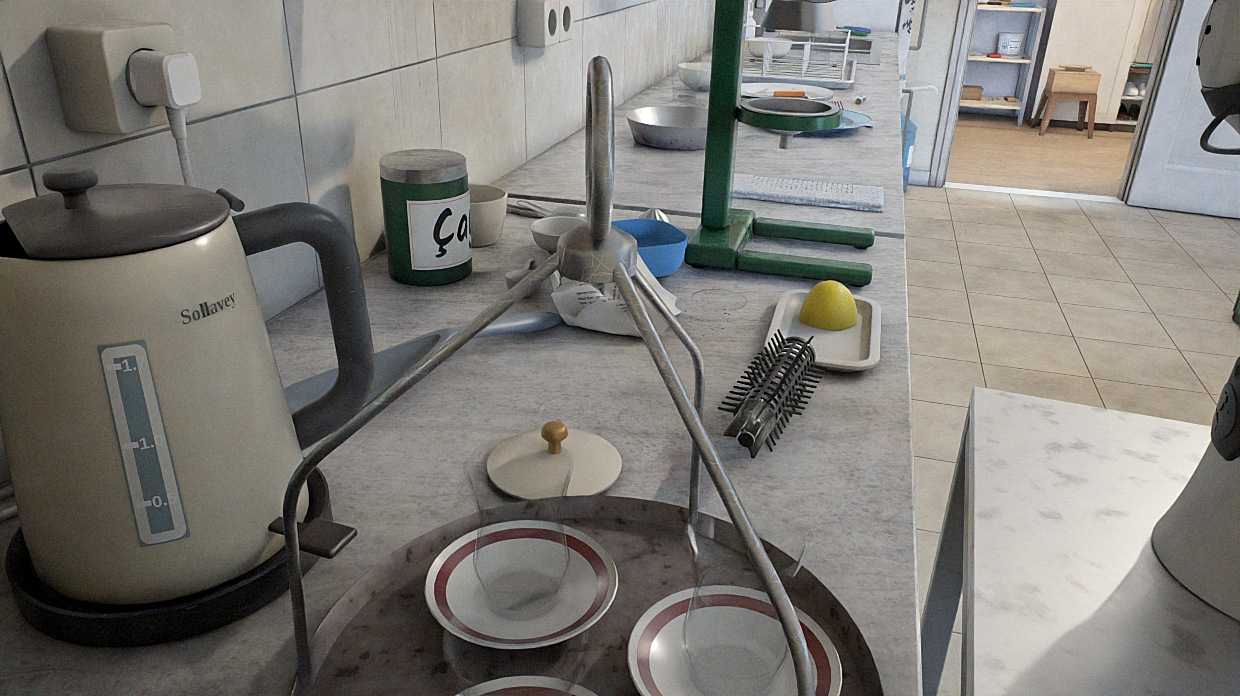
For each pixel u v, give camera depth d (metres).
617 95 1.928
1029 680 0.497
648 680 0.436
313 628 0.486
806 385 0.705
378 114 0.997
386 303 0.904
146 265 0.423
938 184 4.913
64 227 0.421
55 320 0.415
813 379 0.774
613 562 0.512
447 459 0.643
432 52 1.098
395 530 0.567
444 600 0.486
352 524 0.571
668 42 2.326
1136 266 3.796
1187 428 0.761
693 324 0.875
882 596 0.521
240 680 0.452
